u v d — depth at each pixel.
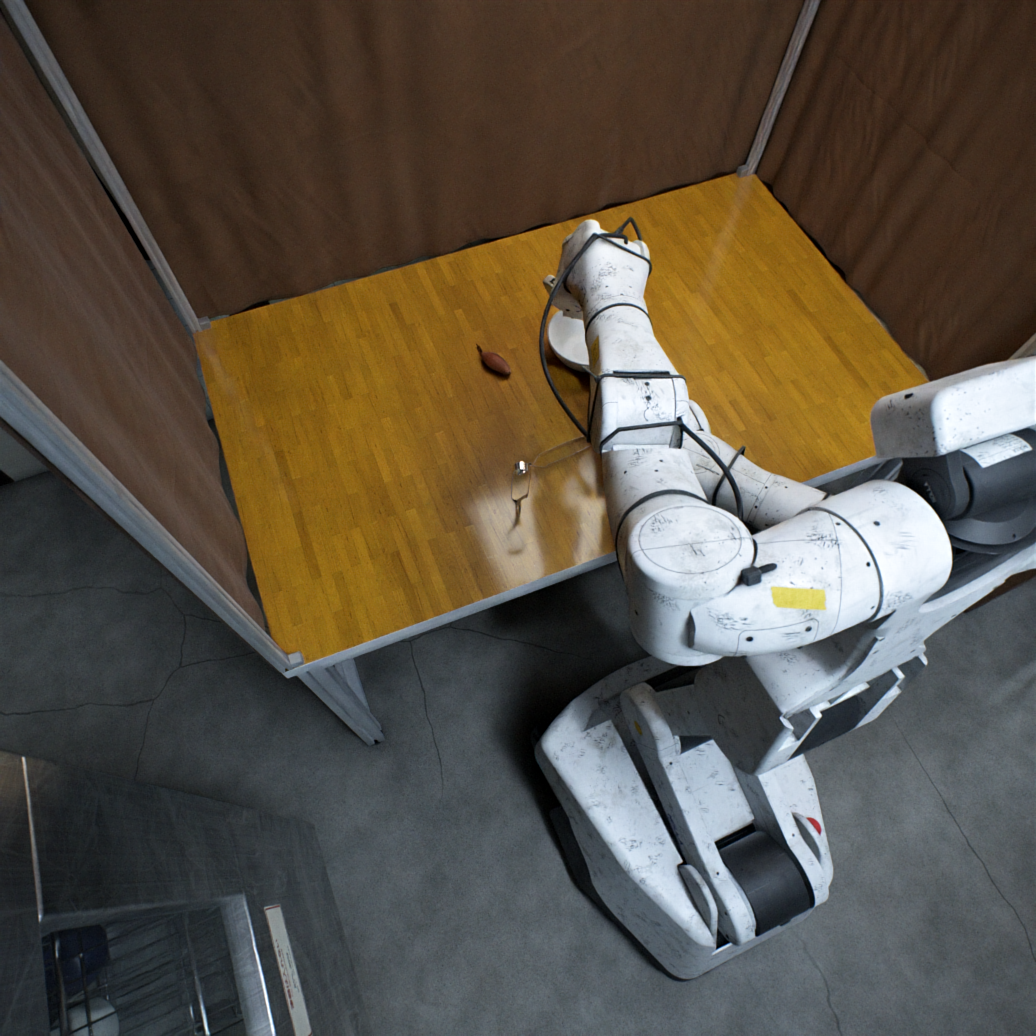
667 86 1.316
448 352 1.347
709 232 1.489
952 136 1.123
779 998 1.559
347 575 1.142
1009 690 1.861
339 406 1.292
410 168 1.275
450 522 1.184
